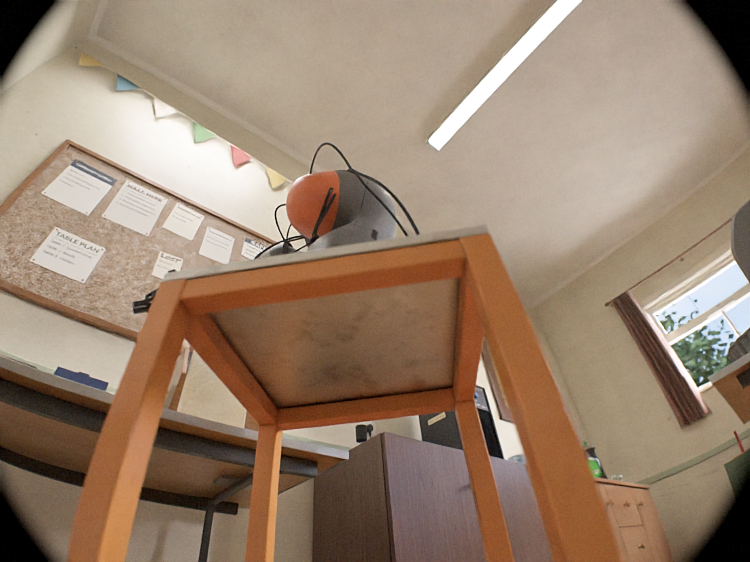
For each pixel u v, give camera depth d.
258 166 2.515
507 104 2.731
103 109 1.870
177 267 1.603
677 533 2.410
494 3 2.224
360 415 0.668
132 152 1.837
